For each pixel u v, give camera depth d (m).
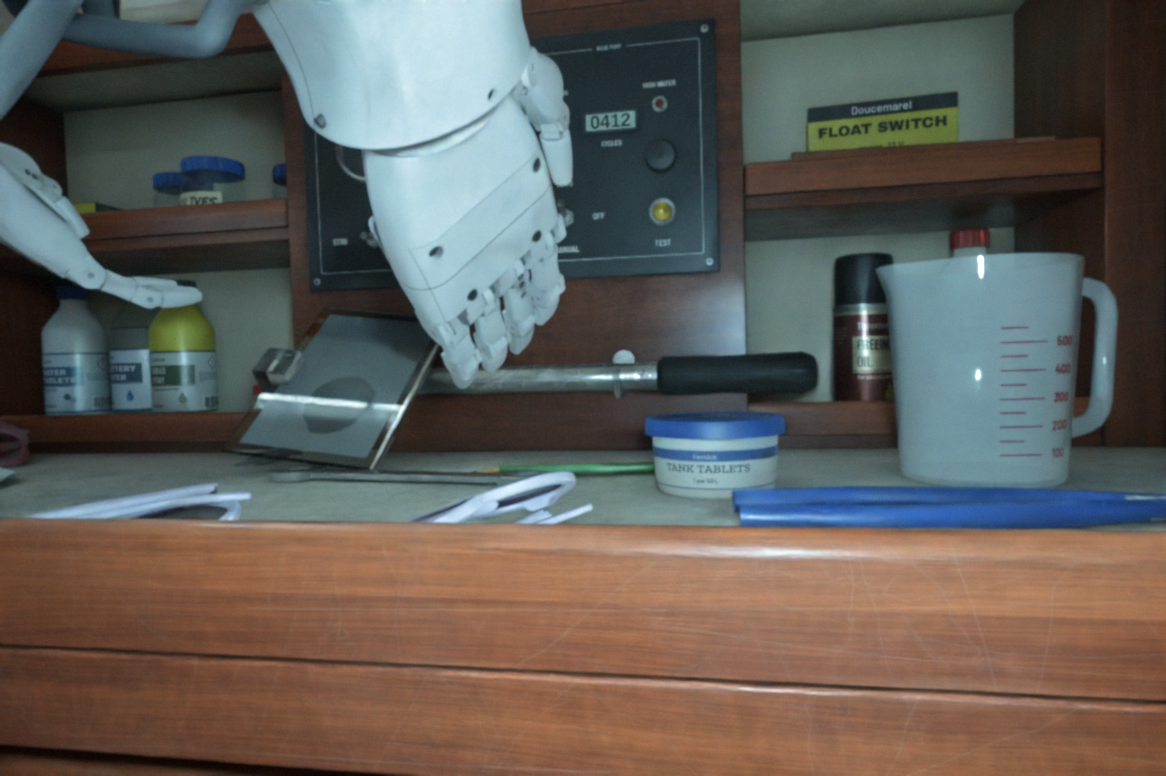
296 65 0.232
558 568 0.186
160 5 0.686
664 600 0.181
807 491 0.363
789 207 0.600
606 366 0.594
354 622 0.197
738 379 0.568
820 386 0.769
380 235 0.287
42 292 0.882
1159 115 0.546
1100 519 0.314
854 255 0.649
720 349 0.611
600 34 0.614
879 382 0.646
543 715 0.187
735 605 0.178
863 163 0.585
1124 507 0.315
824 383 0.768
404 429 0.665
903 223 0.689
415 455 0.640
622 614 0.183
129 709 0.209
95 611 0.211
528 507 0.359
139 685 0.208
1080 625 0.165
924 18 0.735
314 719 0.199
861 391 0.649
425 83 0.214
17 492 0.500
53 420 0.732
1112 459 0.505
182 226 0.696
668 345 0.619
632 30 0.609
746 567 0.177
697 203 0.606
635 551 0.182
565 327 0.634
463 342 0.344
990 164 0.569
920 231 0.738
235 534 0.203
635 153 0.613
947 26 0.731
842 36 0.749
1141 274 0.553
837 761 0.175
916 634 0.171
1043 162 0.562
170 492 0.354
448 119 0.228
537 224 0.325
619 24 0.613
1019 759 0.167
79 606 0.212
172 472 0.577
